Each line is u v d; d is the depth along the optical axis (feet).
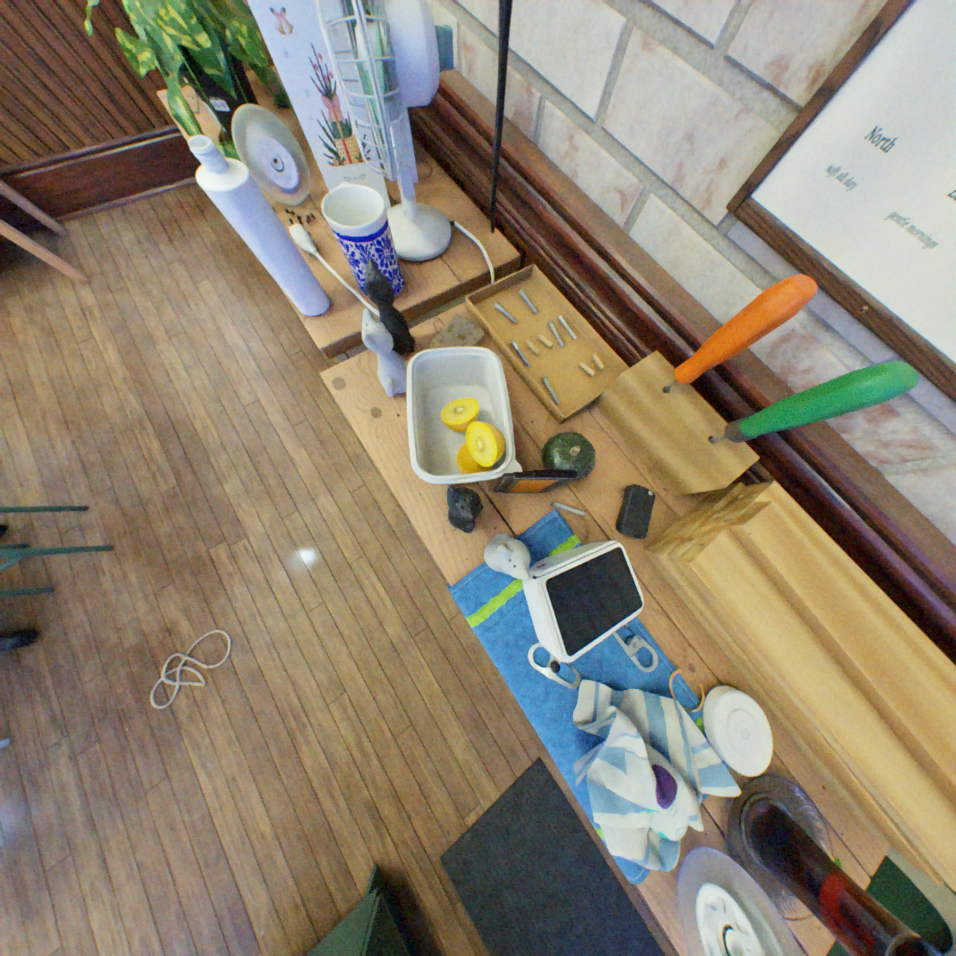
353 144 1.152
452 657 3.193
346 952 2.101
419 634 3.234
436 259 1.337
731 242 0.791
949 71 0.445
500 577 0.943
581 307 1.323
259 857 2.623
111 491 3.427
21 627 2.984
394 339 1.075
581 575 0.784
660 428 0.943
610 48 0.771
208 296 4.313
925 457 0.707
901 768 0.700
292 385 3.996
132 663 2.965
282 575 3.303
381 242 1.023
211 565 3.279
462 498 0.669
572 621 0.720
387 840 2.720
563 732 0.828
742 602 0.786
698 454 0.885
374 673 3.096
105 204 4.606
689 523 0.977
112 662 2.957
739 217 0.721
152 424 3.695
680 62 0.684
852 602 0.756
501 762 2.955
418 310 1.296
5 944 2.367
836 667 0.755
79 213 4.528
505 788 2.897
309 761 2.845
